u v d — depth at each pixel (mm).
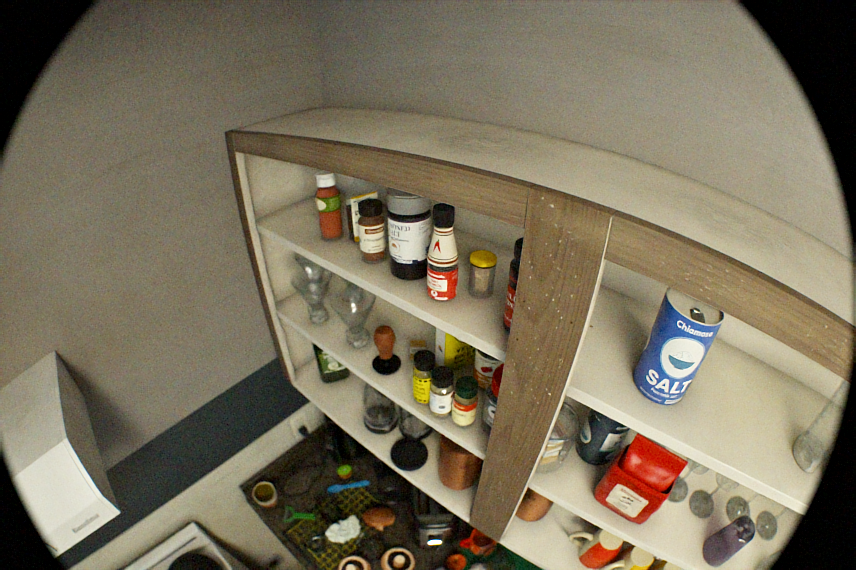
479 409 757
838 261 276
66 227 542
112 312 694
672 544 467
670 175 454
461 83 653
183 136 688
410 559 1066
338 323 983
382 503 1263
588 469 624
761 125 336
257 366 1111
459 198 431
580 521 773
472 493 866
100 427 726
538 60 535
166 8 502
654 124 462
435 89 697
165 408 887
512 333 469
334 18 755
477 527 799
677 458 447
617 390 453
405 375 837
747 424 373
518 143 526
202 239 831
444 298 610
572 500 577
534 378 477
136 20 467
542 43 513
